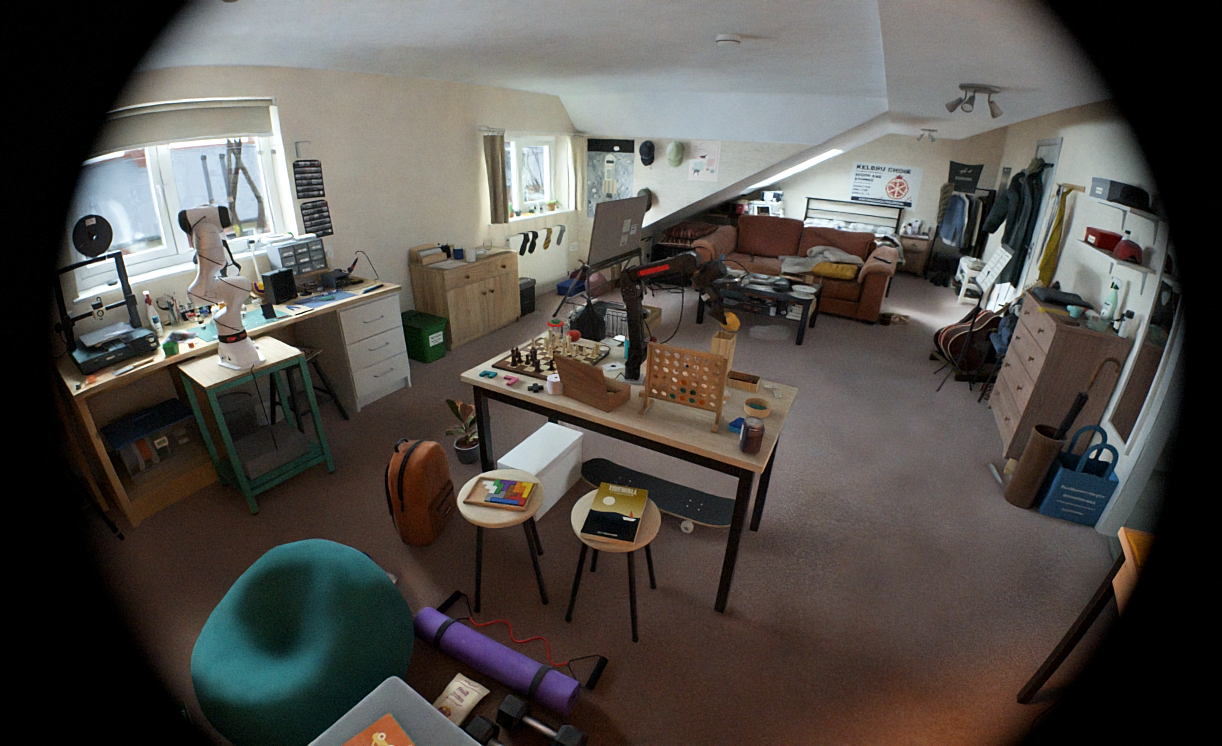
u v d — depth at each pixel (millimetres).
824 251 5221
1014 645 1595
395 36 2090
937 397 3459
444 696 1431
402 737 1021
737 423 1613
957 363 3737
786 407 1776
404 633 1433
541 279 5337
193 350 2067
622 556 2049
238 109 2517
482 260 4008
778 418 1702
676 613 1793
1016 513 2287
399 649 1383
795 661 1605
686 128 4801
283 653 1317
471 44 2344
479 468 2572
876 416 3190
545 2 1613
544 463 2183
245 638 1306
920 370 3895
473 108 4036
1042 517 2248
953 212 6523
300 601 1362
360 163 3270
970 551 2062
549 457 2226
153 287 2329
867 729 1367
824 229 5378
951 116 3603
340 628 1282
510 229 4836
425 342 3650
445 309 3825
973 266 5603
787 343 4352
